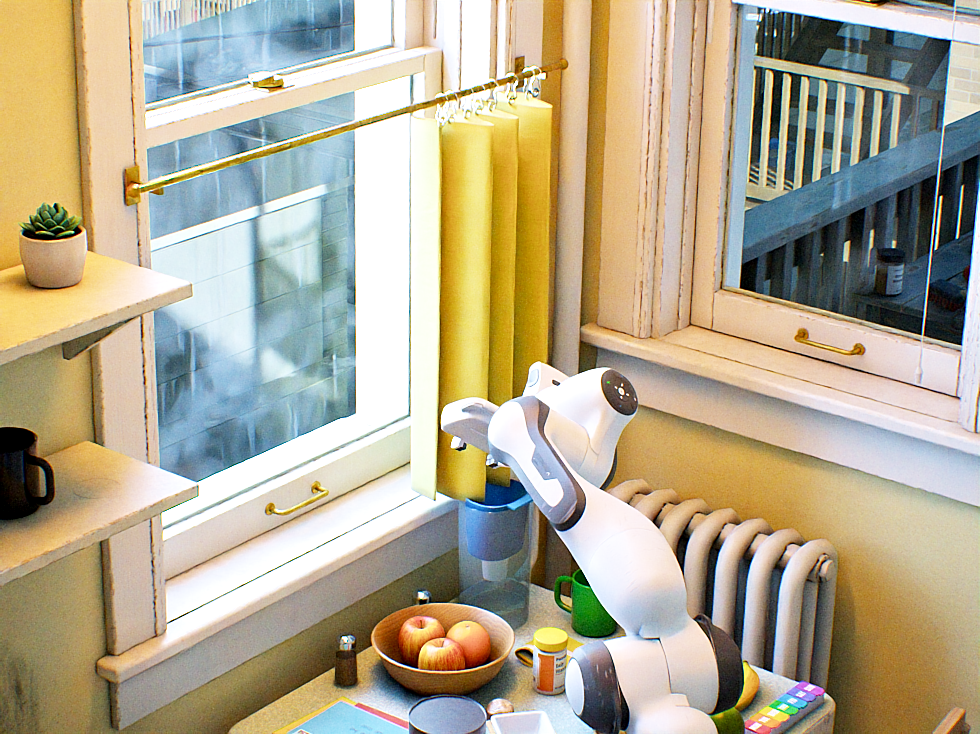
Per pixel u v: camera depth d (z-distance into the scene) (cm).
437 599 368.2
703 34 357.0
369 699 332.4
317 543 338.4
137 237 286.0
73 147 275.5
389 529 343.9
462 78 346.8
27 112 267.8
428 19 347.7
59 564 292.2
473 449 342.7
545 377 295.4
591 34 361.2
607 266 370.8
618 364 375.7
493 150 330.9
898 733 362.1
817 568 346.3
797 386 351.0
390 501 353.5
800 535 354.7
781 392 351.5
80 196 278.6
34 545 258.7
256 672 332.9
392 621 342.5
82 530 262.9
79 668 300.5
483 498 345.9
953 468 338.4
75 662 299.5
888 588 355.0
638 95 356.3
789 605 345.1
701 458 372.3
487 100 332.8
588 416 282.6
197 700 323.1
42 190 273.1
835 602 362.8
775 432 358.5
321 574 331.8
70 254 261.4
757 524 355.7
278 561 332.2
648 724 246.5
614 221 367.0
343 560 335.5
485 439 297.9
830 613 356.6
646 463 380.4
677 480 377.1
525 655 343.7
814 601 350.9
